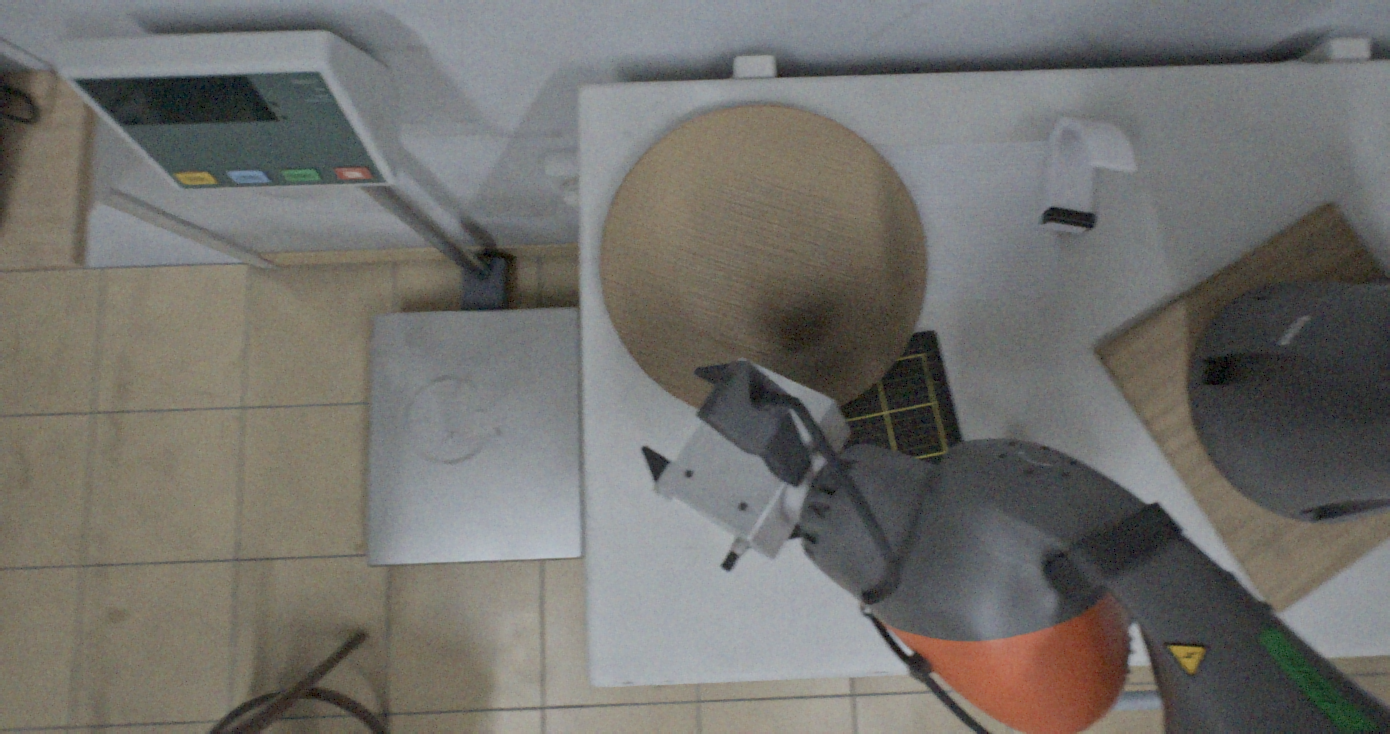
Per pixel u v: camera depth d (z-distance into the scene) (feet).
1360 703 0.985
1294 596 2.191
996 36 2.598
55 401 5.037
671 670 2.178
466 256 4.430
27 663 4.812
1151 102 2.426
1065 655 1.221
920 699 4.830
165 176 2.475
